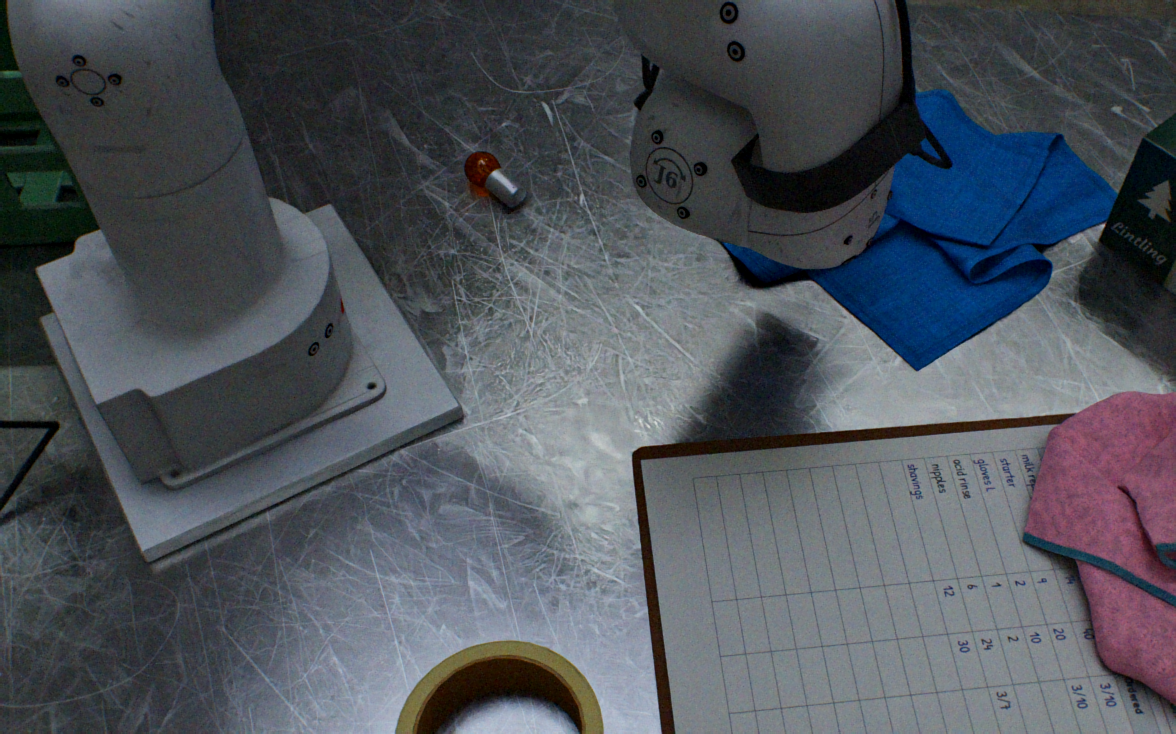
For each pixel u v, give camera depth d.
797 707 0.644
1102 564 0.671
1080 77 0.928
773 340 0.784
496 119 0.892
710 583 0.683
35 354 0.769
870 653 0.662
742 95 0.534
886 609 0.676
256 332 0.671
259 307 0.673
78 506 0.709
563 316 0.792
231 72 0.916
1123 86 0.923
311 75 0.915
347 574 0.688
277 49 0.931
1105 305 0.804
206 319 0.661
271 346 0.667
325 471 0.713
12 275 0.804
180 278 0.635
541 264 0.816
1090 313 0.800
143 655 0.659
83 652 0.659
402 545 0.698
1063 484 0.699
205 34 0.562
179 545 0.691
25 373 0.760
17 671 0.653
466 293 0.801
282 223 0.715
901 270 0.816
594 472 0.727
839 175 0.550
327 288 0.693
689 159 0.600
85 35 0.518
